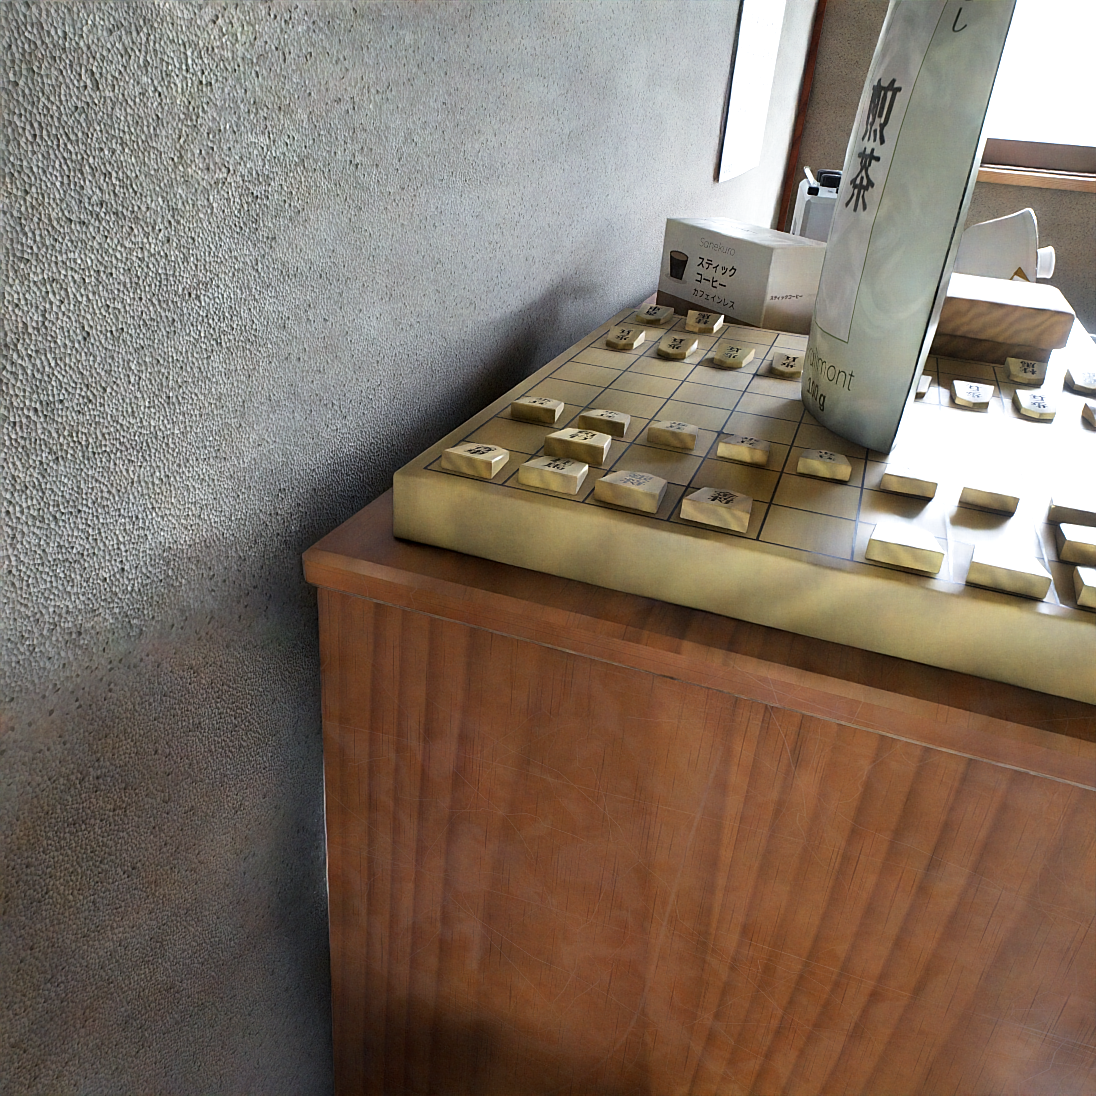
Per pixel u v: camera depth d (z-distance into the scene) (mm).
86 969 365
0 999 325
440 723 412
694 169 1100
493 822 425
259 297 373
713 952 412
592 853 413
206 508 371
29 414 281
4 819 308
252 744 443
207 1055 469
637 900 415
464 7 483
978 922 360
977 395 535
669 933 416
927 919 368
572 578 377
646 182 905
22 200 264
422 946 477
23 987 334
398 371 500
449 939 468
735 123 1242
